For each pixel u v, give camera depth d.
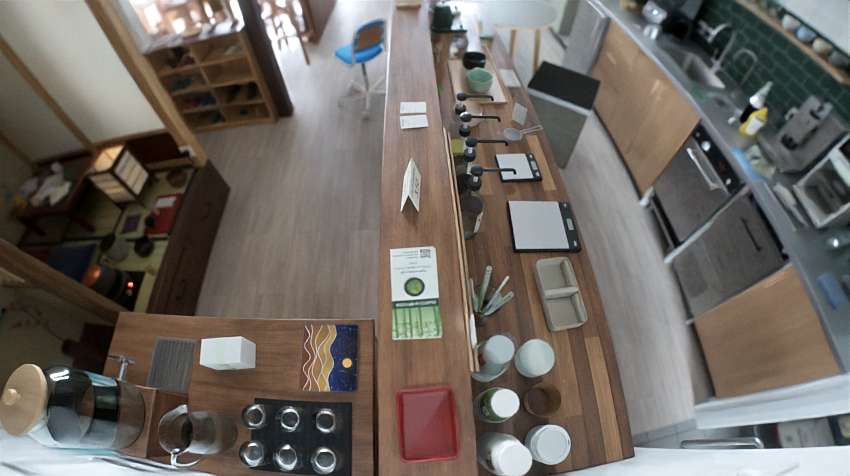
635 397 1.509
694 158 1.528
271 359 0.831
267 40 2.178
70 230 1.680
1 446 0.366
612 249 2.012
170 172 1.810
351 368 0.821
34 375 0.376
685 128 1.637
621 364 1.615
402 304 0.696
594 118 2.738
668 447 1.342
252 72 2.380
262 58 2.258
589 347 0.836
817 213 1.033
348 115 2.754
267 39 2.176
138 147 1.775
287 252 2.036
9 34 0.940
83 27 1.053
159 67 2.150
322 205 2.232
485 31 1.816
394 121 1.032
